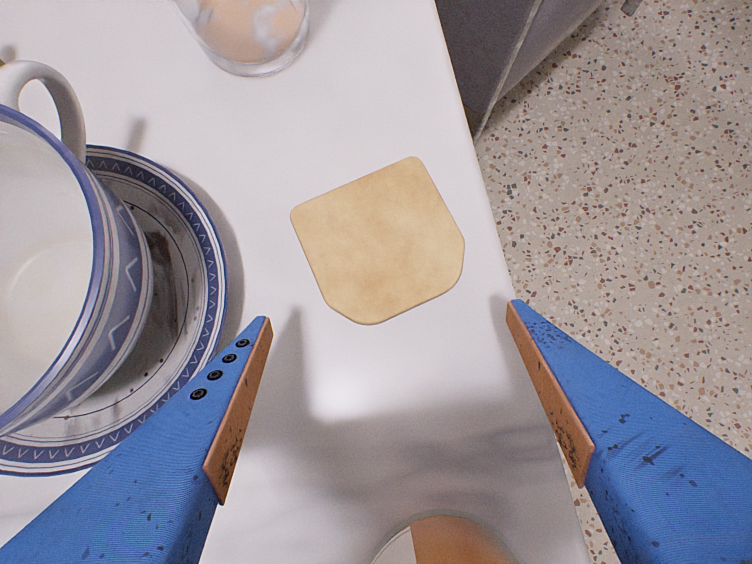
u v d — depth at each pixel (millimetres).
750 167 1023
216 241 186
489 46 588
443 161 211
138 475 94
